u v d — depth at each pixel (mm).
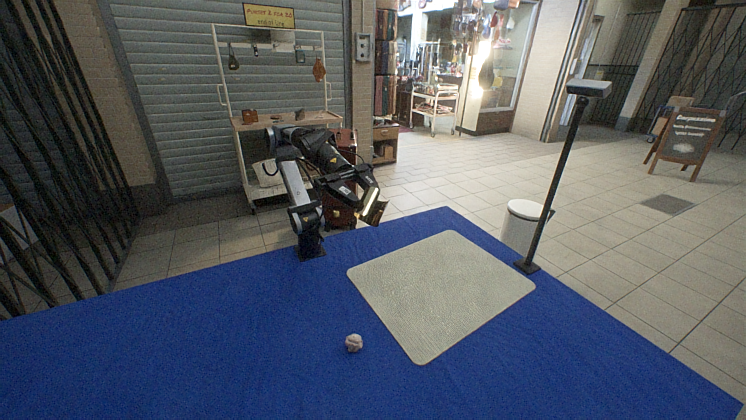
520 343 670
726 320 1645
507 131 5693
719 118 3389
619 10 5624
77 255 1437
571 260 2095
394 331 685
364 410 534
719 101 6437
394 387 573
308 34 2630
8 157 2047
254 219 2464
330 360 619
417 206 2769
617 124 6115
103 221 2363
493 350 652
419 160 3983
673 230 2519
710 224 2633
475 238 1054
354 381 581
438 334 682
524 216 1826
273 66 2605
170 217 2451
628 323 1605
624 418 536
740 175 3845
